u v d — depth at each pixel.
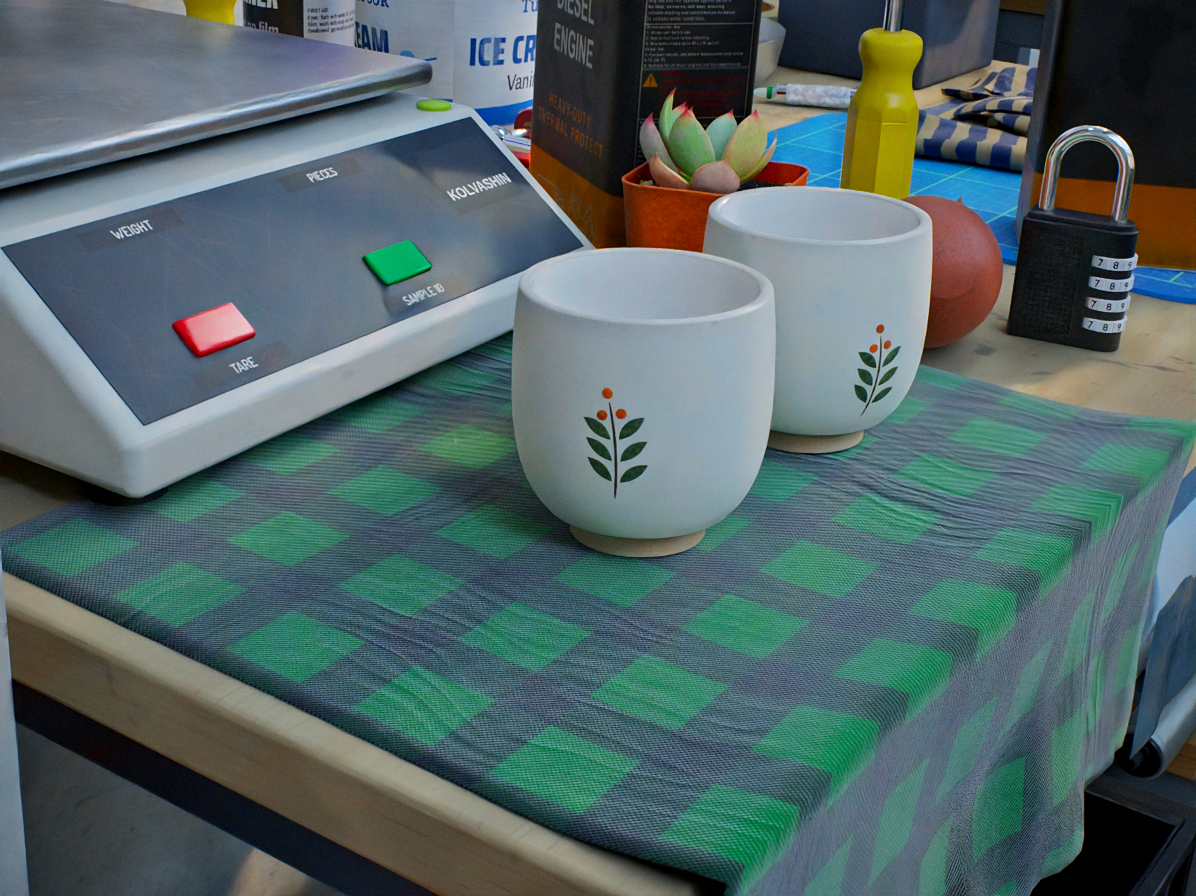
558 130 0.792
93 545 0.516
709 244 0.587
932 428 0.630
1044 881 1.357
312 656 0.465
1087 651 0.596
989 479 0.590
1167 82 0.783
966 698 0.491
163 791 0.511
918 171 0.959
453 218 0.660
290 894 1.367
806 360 0.571
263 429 0.554
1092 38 0.781
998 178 0.954
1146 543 0.625
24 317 0.517
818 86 1.097
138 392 0.521
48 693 0.485
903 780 0.470
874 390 0.580
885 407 0.590
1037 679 0.555
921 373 0.681
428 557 0.520
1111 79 0.786
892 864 0.486
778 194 0.622
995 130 1.028
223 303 0.564
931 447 0.614
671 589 0.509
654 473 0.495
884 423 0.632
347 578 0.506
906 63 0.748
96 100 0.622
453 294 0.632
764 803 0.404
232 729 0.443
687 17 0.725
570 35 0.770
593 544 0.527
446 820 0.407
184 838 1.246
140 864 1.215
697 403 0.490
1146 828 1.294
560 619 0.490
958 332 0.682
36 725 0.539
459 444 0.596
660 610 0.497
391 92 0.698
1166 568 0.722
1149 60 0.781
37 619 0.479
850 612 0.499
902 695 0.448
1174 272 0.813
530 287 0.508
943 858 0.538
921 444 0.616
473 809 0.408
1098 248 0.702
